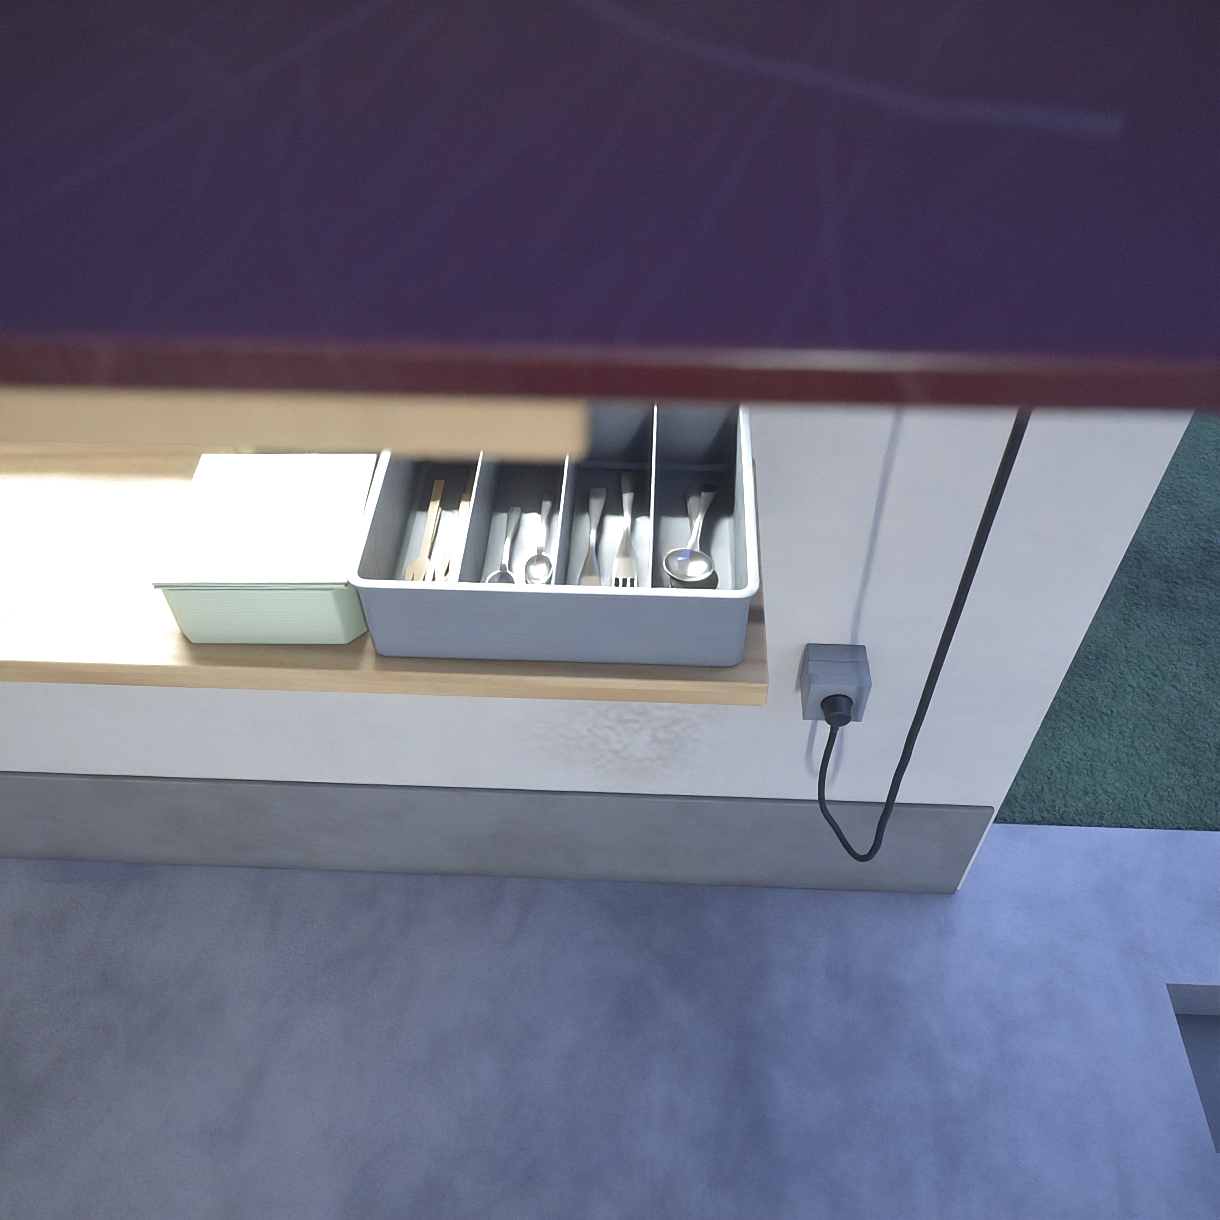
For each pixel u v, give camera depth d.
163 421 0.136
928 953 1.753
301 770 1.642
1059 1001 1.699
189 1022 1.686
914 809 1.625
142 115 0.134
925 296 0.114
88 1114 1.597
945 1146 1.560
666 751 1.559
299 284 0.116
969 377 0.111
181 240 0.121
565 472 0.979
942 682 1.412
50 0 0.150
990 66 0.138
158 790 1.681
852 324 0.112
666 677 0.933
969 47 0.140
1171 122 0.131
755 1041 1.661
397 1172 1.542
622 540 1.011
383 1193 1.524
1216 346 0.109
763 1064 1.638
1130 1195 1.516
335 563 0.920
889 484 1.161
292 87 0.137
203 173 0.127
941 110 0.133
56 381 0.118
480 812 1.687
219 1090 1.618
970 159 0.127
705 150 0.129
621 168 0.127
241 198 0.125
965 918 1.793
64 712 1.554
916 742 1.515
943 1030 1.670
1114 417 1.082
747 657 0.947
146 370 0.116
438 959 1.752
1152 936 1.770
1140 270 0.116
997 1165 1.543
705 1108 1.597
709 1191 1.523
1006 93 0.134
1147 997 1.703
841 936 1.773
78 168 0.128
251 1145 1.567
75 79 0.139
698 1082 1.621
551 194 0.124
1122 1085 1.614
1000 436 1.106
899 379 0.112
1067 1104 1.597
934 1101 1.601
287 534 0.944
